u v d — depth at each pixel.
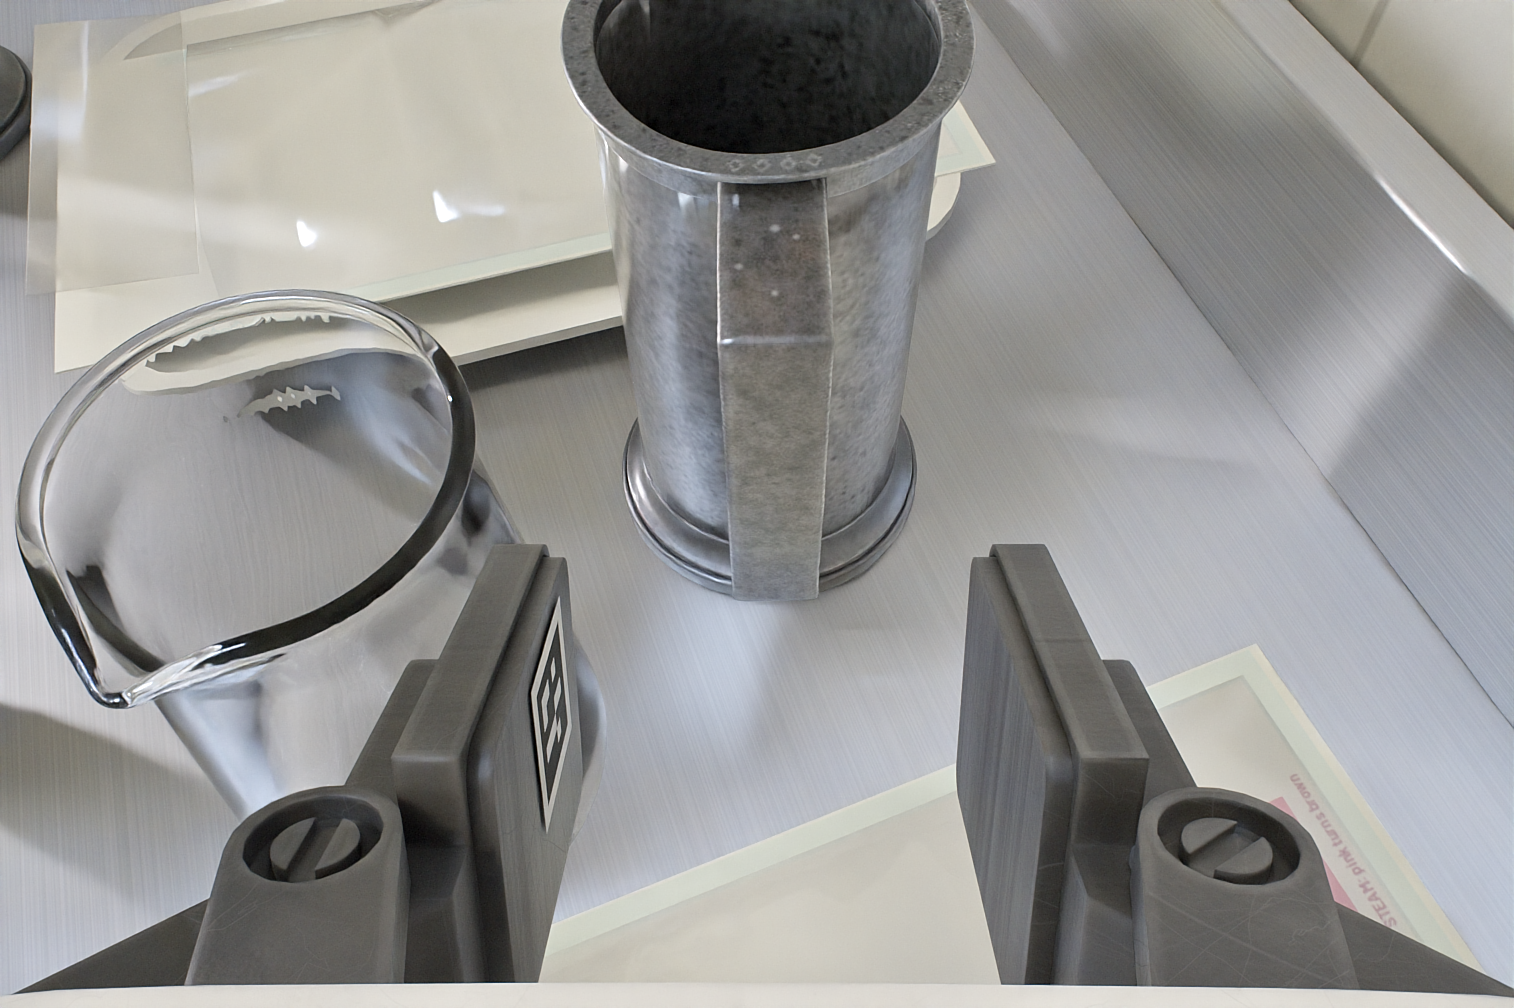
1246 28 0.304
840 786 0.282
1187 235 0.352
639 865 0.272
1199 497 0.324
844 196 0.207
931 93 0.204
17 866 0.274
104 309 0.337
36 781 0.285
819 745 0.287
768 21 0.248
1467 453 0.274
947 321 0.358
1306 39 0.301
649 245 0.225
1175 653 0.299
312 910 0.079
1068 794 0.092
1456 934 0.261
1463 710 0.290
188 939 0.084
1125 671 0.116
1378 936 0.084
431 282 0.341
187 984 0.073
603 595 0.310
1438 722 0.288
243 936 0.077
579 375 0.349
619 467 0.331
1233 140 0.320
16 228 0.384
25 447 0.337
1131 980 0.087
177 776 0.285
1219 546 0.315
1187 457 0.331
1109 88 0.369
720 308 0.187
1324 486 0.325
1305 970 0.074
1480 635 0.287
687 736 0.289
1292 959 0.074
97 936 0.265
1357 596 0.307
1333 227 0.294
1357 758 0.284
